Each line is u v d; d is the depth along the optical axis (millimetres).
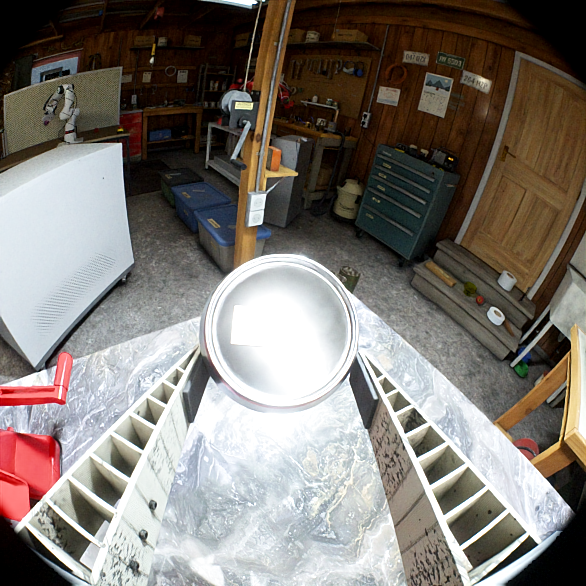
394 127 2395
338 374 95
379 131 2551
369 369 103
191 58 3638
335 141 2632
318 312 101
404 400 85
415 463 57
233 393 96
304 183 2743
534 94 1137
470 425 468
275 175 1343
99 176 1097
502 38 1041
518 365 1588
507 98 1357
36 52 1638
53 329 1032
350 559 261
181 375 95
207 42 3553
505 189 1746
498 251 1975
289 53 3011
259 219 1413
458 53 1482
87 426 348
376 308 1915
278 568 244
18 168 837
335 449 417
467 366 1593
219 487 336
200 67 3828
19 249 735
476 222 2078
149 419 78
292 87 3146
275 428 434
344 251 2466
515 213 1744
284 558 259
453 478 51
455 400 520
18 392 217
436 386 547
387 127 2458
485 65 1352
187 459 360
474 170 1920
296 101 3261
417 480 52
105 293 1427
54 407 347
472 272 2006
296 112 3373
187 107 3813
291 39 2587
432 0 1077
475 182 1955
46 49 1746
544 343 1727
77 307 1199
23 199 684
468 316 1854
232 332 95
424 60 1780
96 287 1332
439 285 1990
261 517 309
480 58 1348
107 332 1344
